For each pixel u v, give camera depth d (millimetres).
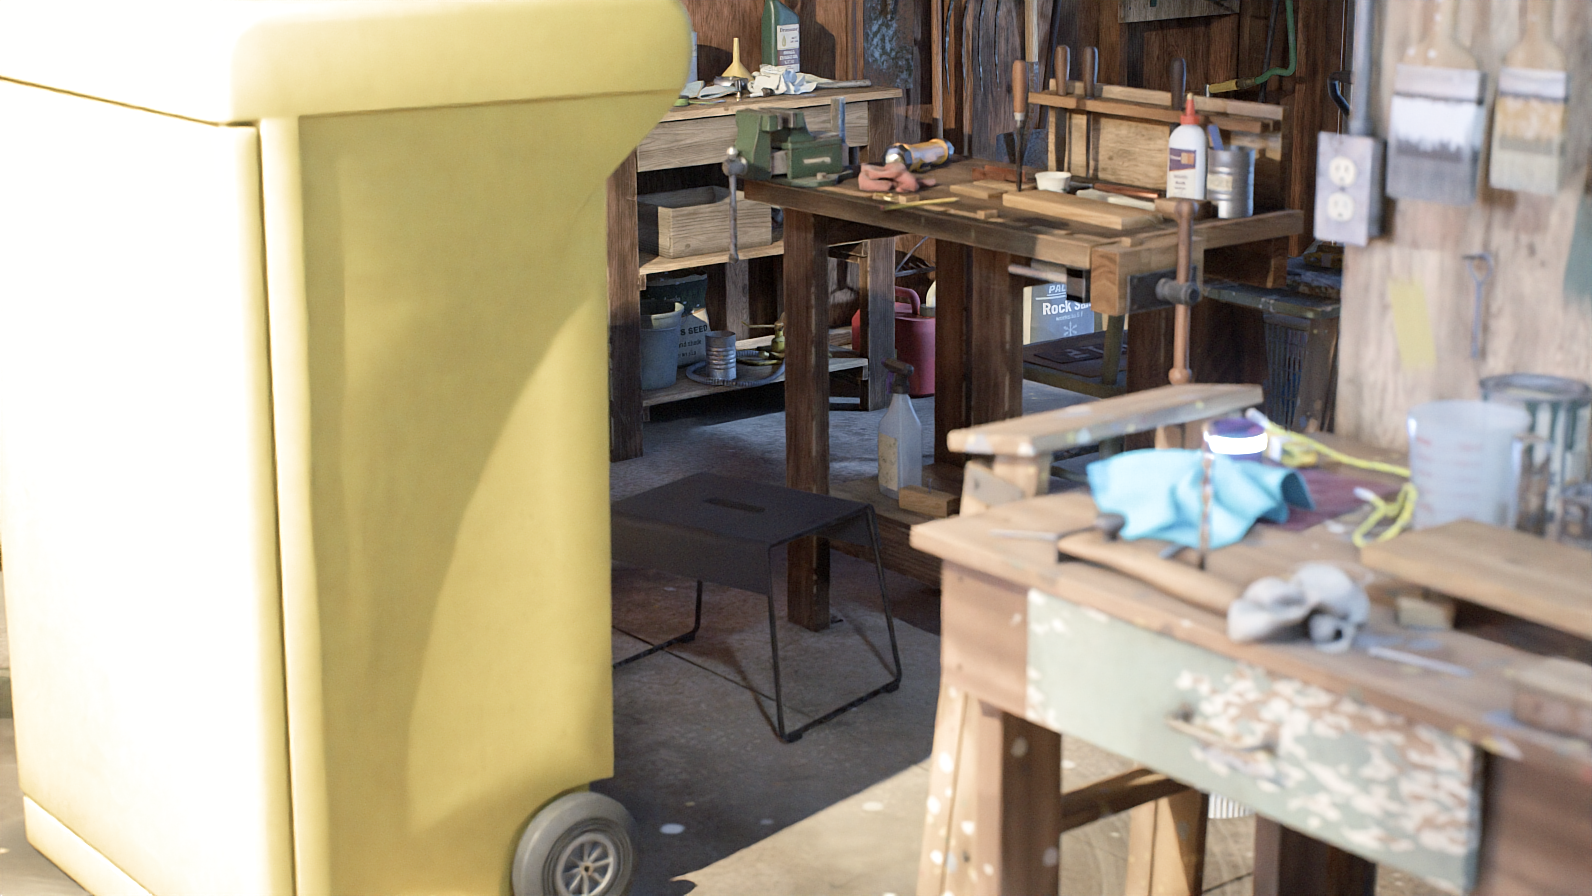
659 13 3240
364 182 3038
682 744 4161
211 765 3172
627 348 5864
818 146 4452
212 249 2941
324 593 3118
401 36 3012
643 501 4359
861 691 4398
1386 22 2606
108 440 3280
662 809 3896
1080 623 2260
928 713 4290
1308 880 2830
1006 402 4159
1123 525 2259
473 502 3252
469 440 3229
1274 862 2792
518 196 3180
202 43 2889
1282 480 2455
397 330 3108
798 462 4654
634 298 5848
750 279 6724
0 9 3365
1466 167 2481
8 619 3686
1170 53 7538
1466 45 2531
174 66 2948
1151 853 2923
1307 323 4831
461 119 3105
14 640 3680
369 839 3256
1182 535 2364
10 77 3364
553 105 3185
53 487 3462
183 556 3143
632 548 4277
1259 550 2334
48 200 3320
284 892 3151
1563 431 2394
